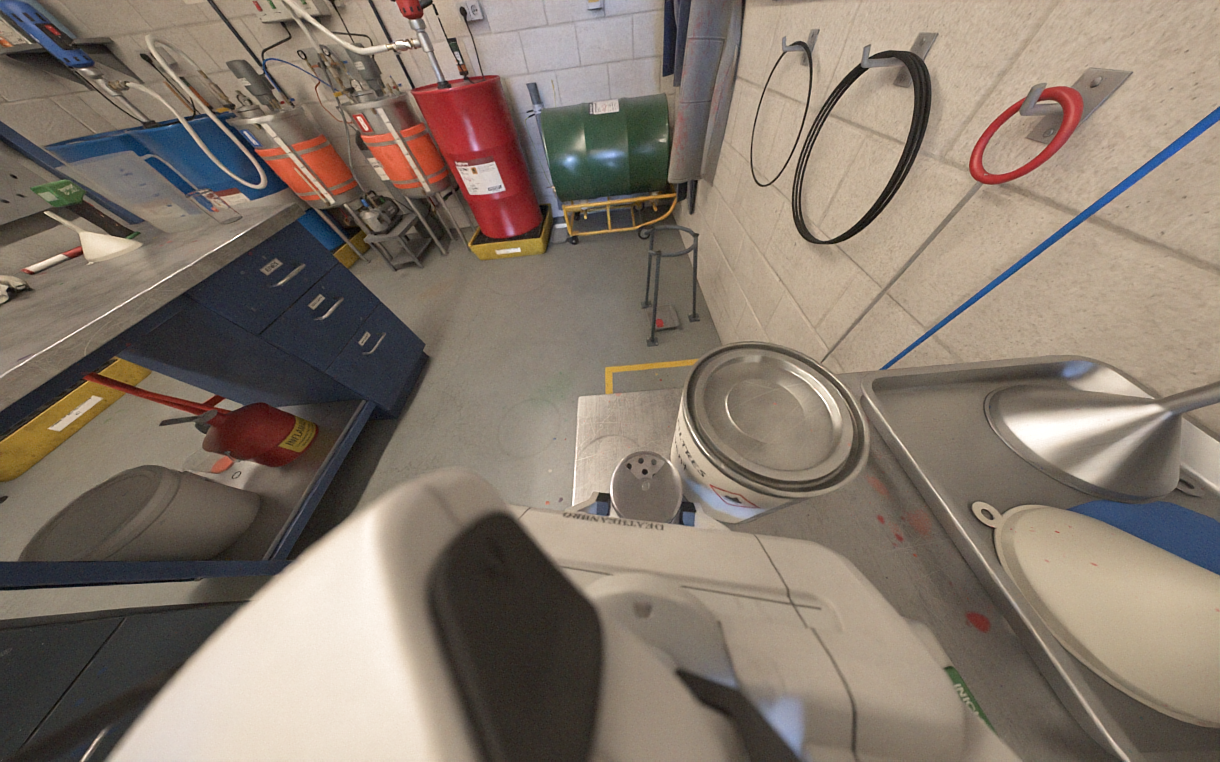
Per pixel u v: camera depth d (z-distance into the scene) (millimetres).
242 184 1894
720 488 168
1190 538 205
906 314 504
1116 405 219
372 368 1245
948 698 70
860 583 108
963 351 420
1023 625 178
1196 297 245
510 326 1776
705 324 1633
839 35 590
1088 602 173
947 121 415
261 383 1083
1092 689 151
